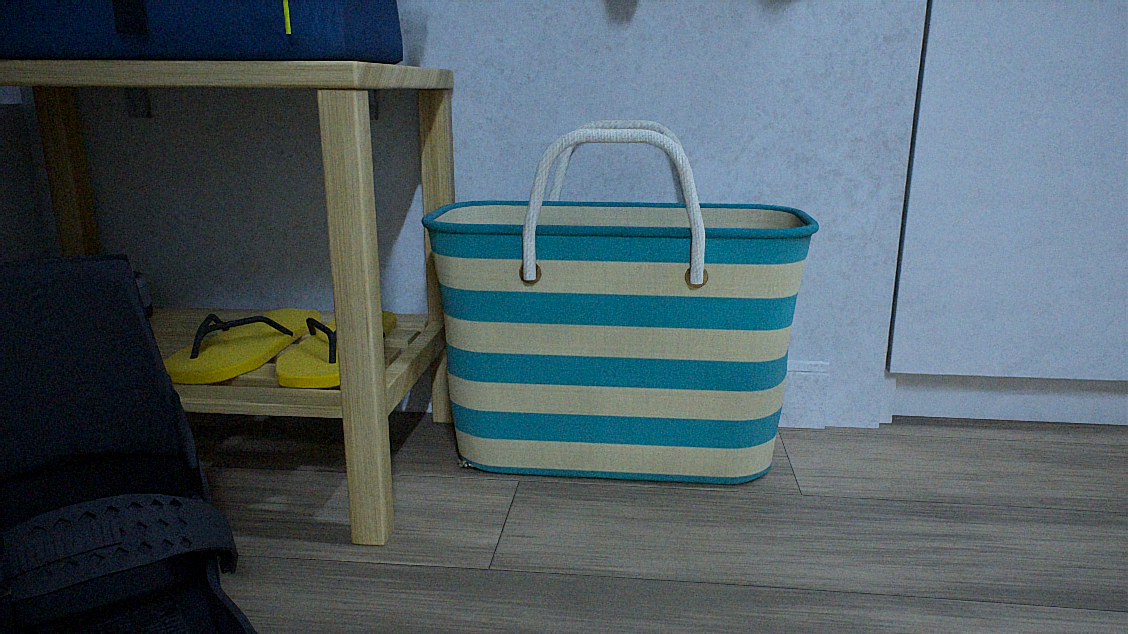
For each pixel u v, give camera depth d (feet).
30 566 1.893
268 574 2.501
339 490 3.016
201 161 3.571
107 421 2.466
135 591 2.326
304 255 3.635
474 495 2.976
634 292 2.801
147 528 2.037
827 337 3.484
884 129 3.242
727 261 2.732
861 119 3.241
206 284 3.721
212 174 3.581
